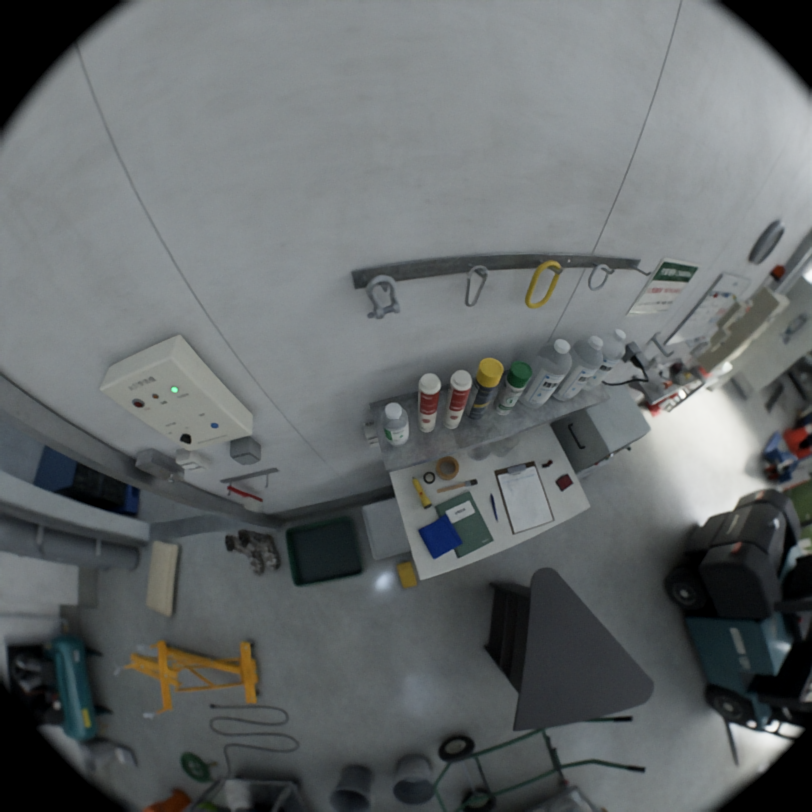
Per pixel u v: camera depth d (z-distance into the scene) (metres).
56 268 0.168
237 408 0.611
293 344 0.551
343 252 0.415
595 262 0.576
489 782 0.747
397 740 0.981
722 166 0.299
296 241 0.367
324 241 0.385
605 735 0.844
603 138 0.293
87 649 0.773
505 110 0.255
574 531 1.808
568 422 1.350
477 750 0.924
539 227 0.464
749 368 2.419
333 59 0.157
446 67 0.192
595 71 0.183
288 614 1.451
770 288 1.023
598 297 0.715
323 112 0.215
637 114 0.239
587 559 1.680
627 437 1.110
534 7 0.106
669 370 1.571
